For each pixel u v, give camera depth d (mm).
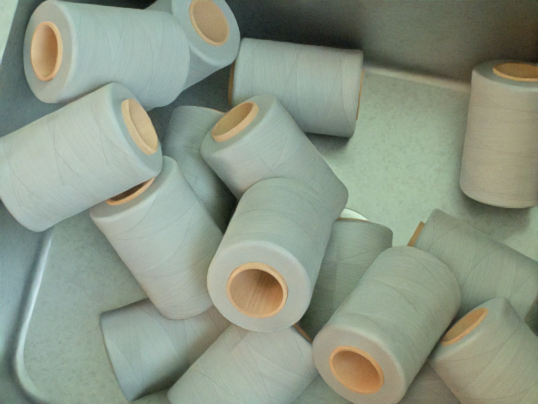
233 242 618
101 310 760
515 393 639
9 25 651
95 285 764
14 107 679
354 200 776
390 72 795
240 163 681
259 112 689
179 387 666
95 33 643
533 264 716
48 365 752
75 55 634
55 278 765
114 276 765
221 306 633
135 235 649
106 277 765
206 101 792
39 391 748
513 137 707
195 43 710
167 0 716
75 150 624
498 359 638
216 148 687
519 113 701
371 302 639
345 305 647
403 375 623
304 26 766
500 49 737
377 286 650
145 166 631
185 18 711
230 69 797
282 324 631
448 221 721
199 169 722
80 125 625
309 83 735
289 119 694
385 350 618
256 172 683
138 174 633
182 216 654
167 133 744
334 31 763
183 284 665
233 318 635
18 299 749
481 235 722
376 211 774
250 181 687
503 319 643
